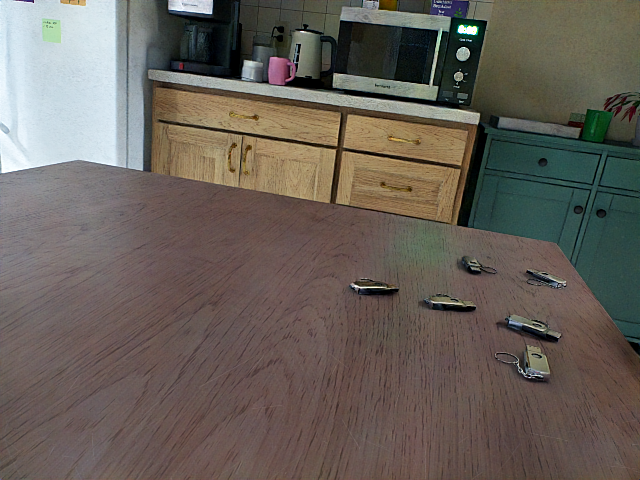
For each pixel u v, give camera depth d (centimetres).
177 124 198.8
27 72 187.2
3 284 45.8
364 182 186.2
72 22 177.8
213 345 40.3
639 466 32.6
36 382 33.2
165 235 63.8
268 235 69.0
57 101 187.6
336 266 60.7
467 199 228.0
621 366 45.3
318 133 185.1
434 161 180.3
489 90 226.1
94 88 182.8
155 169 204.1
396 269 62.3
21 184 78.1
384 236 75.4
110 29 175.4
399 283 58.0
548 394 39.4
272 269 57.3
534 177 192.2
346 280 56.9
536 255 75.7
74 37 179.2
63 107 187.8
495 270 66.4
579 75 216.5
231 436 30.6
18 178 81.3
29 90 189.1
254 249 62.9
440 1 192.6
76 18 177.1
